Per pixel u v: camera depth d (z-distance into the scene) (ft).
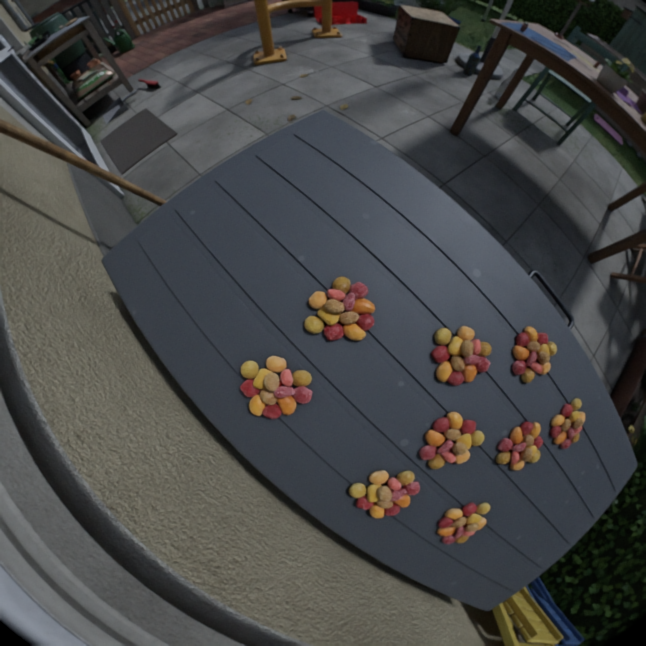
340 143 1.413
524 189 3.579
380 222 1.304
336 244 1.283
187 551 0.565
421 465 1.075
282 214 1.319
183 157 3.754
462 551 0.941
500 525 0.965
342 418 1.130
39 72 1.974
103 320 1.297
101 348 1.114
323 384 1.169
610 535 1.507
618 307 3.153
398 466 1.078
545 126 3.988
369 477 1.060
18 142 1.134
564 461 1.024
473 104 2.959
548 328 1.186
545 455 1.051
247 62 4.391
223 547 0.695
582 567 1.368
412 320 1.209
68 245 1.382
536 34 1.446
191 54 4.689
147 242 1.309
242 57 4.469
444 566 0.927
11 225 0.843
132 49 5.315
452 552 0.944
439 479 1.055
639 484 1.854
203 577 0.493
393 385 1.155
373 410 1.135
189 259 1.283
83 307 1.182
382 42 4.593
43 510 0.252
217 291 1.248
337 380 1.164
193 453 1.121
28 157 1.257
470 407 1.123
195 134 3.863
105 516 0.459
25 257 0.881
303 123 1.464
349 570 1.008
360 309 1.185
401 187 1.346
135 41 5.558
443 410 1.133
